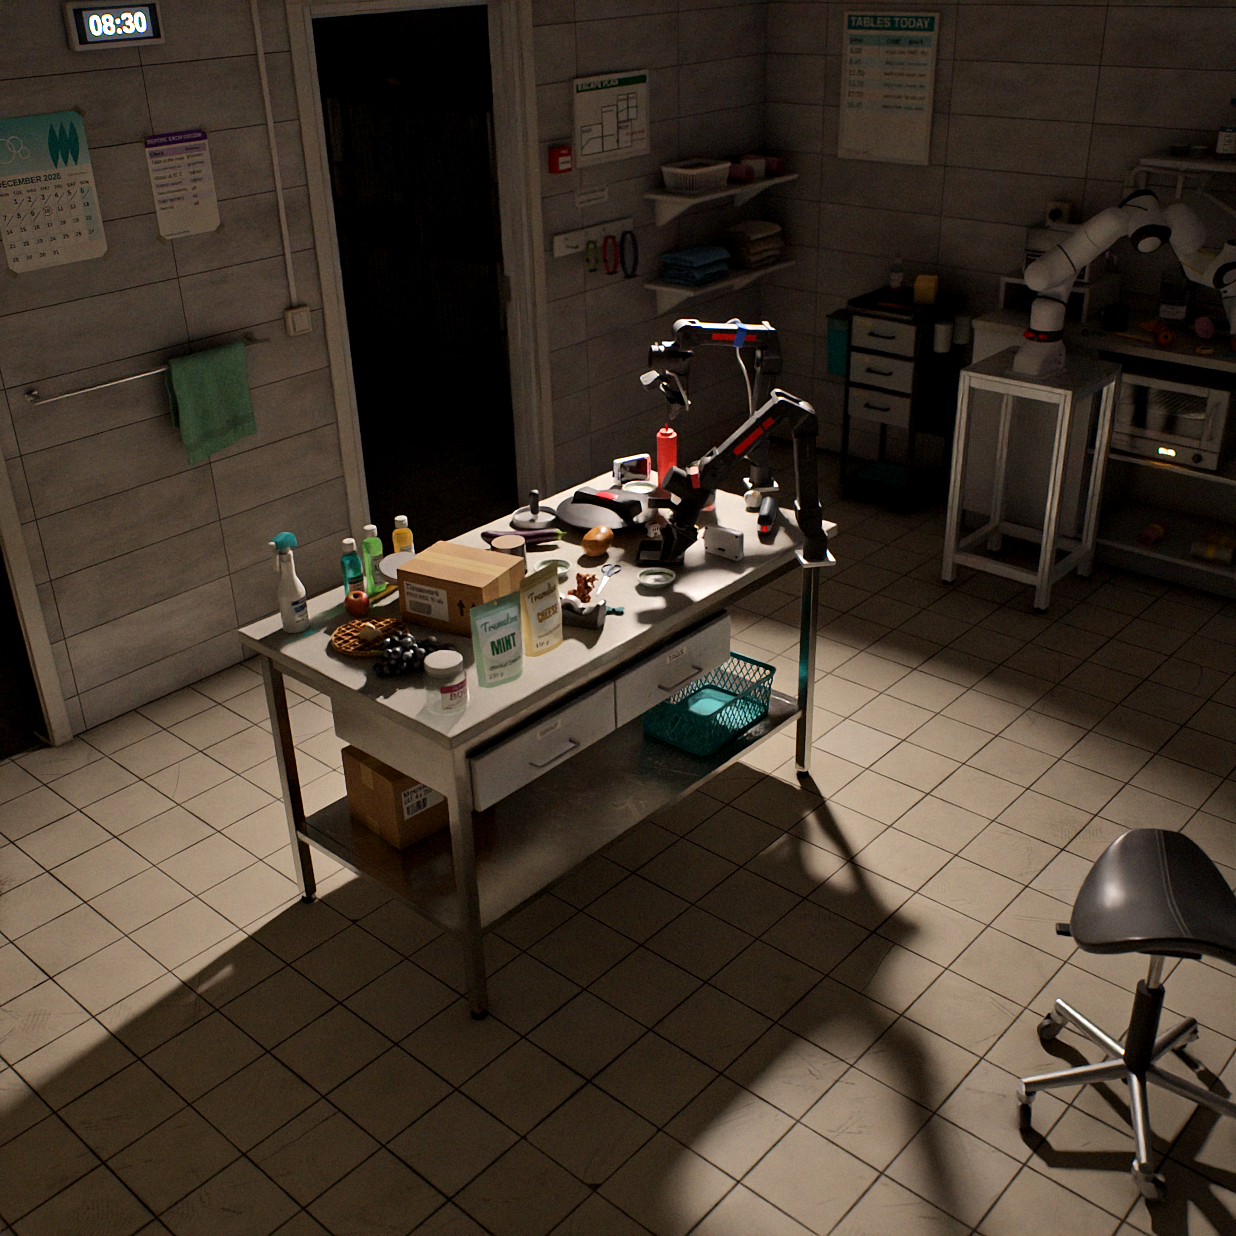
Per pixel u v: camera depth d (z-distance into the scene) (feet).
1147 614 15.915
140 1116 9.585
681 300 18.820
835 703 14.330
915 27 17.684
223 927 11.389
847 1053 9.911
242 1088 9.789
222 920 11.471
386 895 11.702
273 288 14.429
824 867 11.861
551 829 11.153
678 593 10.825
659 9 17.515
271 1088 9.781
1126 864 8.848
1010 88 17.171
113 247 12.981
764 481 12.680
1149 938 8.020
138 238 13.142
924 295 17.993
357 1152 9.243
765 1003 10.395
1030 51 16.837
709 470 10.791
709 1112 9.460
